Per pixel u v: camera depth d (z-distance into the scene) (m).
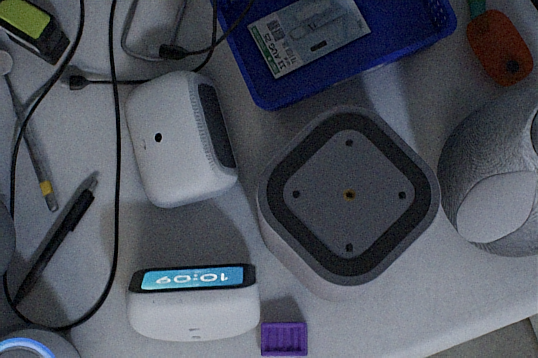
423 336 1.029
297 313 1.033
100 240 1.043
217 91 1.065
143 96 1.022
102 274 1.039
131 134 1.038
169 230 1.045
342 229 0.858
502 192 0.875
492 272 1.038
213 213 1.047
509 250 0.976
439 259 1.040
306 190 0.862
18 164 1.055
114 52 1.071
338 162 0.866
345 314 1.032
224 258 1.041
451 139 0.987
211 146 1.002
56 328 1.025
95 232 1.045
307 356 1.027
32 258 1.041
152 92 1.017
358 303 1.034
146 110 1.017
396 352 1.028
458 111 1.062
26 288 1.027
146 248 1.042
